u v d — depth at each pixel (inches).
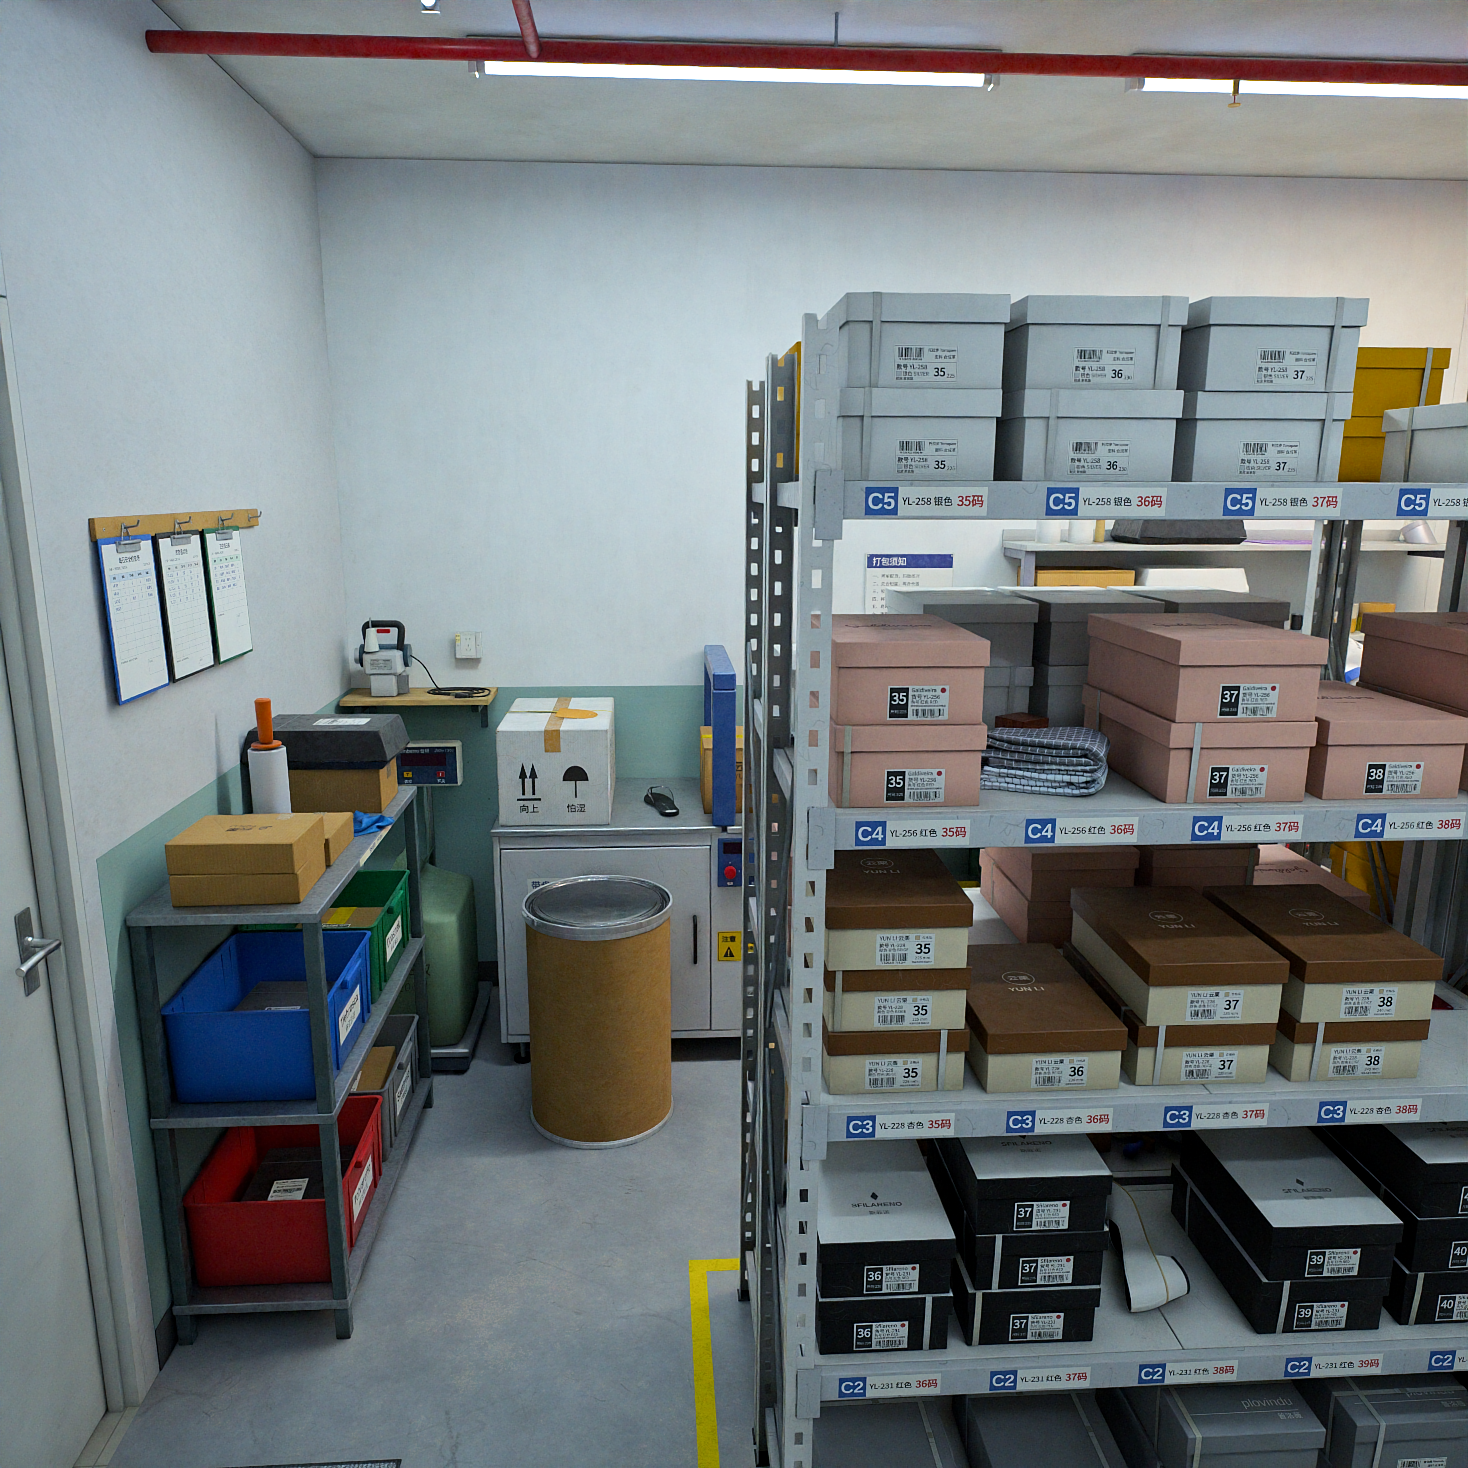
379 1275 103.13
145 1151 89.68
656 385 146.10
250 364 115.11
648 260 142.75
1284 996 63.90
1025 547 143.44
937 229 144.06
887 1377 64.12
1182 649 57.13
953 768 58.00
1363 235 147.43
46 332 76.33
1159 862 80.35
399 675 146.61
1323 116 121.42
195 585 98.92
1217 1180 71.89
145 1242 89.52
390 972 115.70
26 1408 76.64
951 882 62.65
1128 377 54.51
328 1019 90.08
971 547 153.18
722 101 117.26
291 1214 94.65
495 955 161.70
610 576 151.06
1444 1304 67.50
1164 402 54.39
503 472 147.29
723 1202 113.79
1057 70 96.81
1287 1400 70.53
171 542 94.10
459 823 157.14
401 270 141.23
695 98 116.38
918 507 53.56
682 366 145.78
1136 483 53.96
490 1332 96.23
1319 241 147.26
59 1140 81.21
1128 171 142.81
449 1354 93.79
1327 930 65.72
